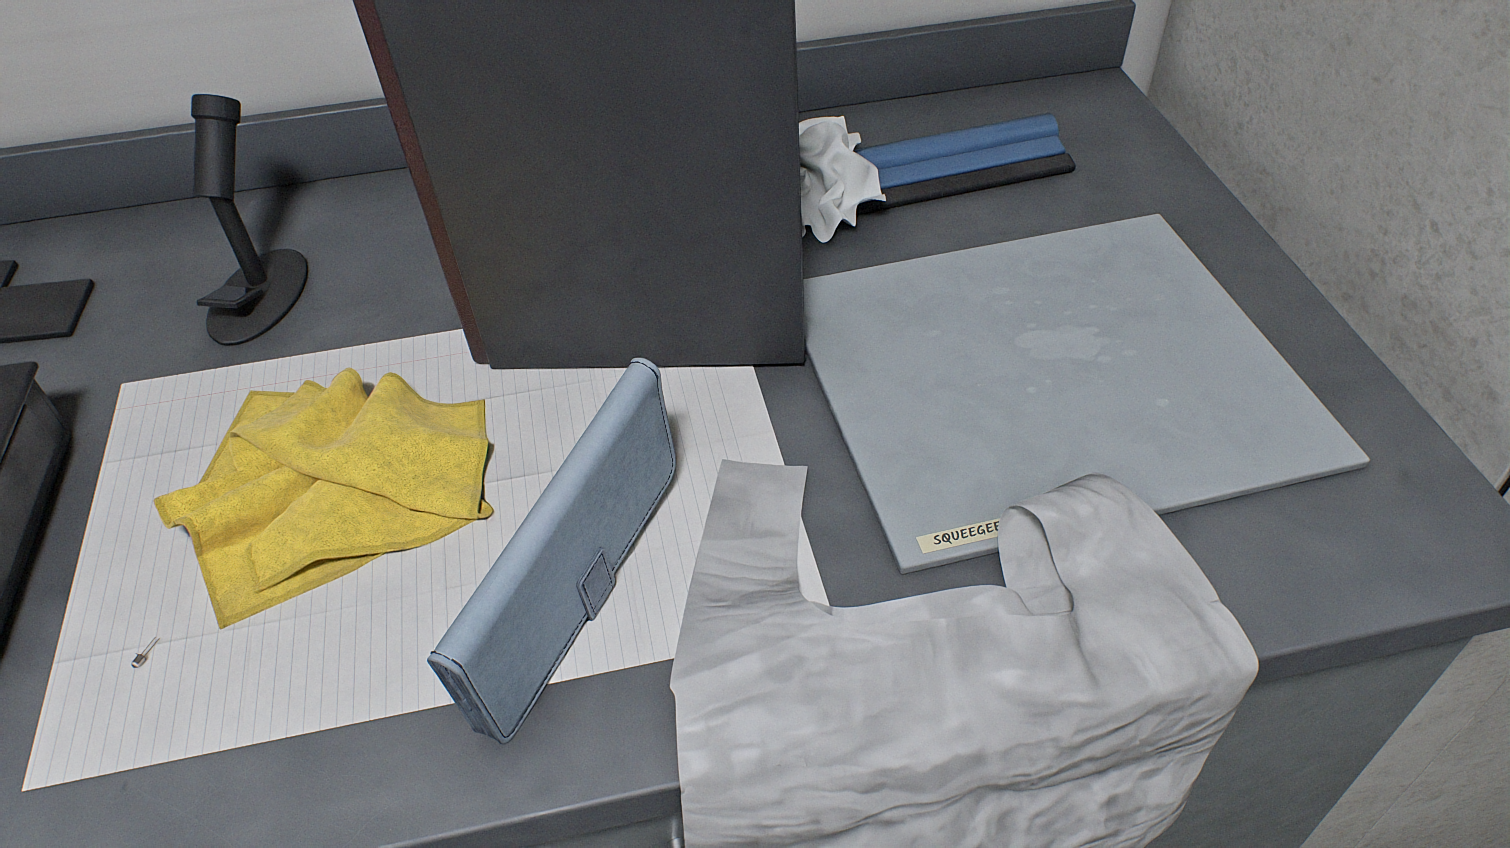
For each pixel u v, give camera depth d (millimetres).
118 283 829
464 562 643
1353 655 611
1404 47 727
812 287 793
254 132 873
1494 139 670
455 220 661
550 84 592
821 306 779
